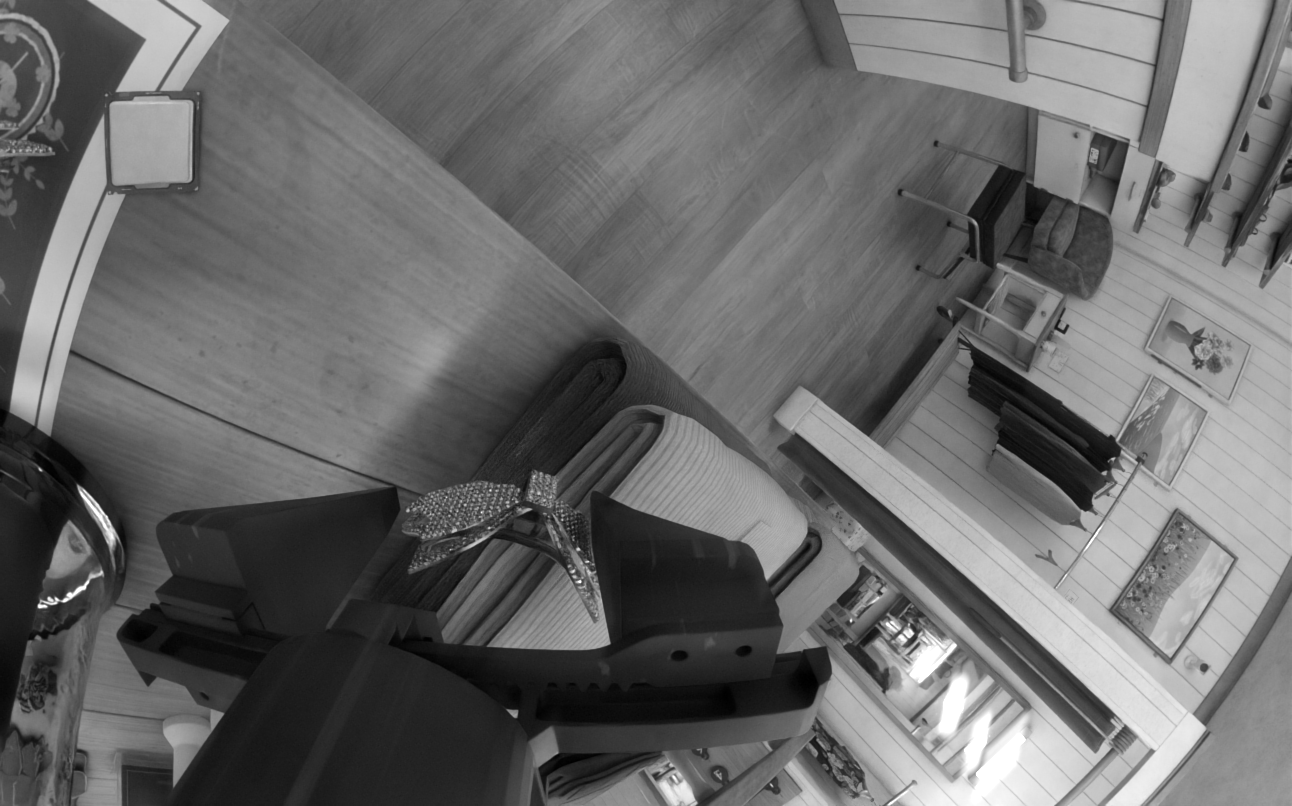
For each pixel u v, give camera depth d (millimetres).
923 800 1882
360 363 202
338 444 216
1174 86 421
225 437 176
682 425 211
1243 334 1648
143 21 78
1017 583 1267
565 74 832
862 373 2364
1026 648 1238
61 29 61
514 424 276
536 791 75
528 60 777
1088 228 2300
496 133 836
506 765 60
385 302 194
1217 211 1473
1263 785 595
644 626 79
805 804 1312
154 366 141
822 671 79
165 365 144
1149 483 1847
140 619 75
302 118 132
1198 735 691
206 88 105
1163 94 450
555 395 267
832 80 1184
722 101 1055
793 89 1137
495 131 832
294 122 131
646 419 228
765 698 81
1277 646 975
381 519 148
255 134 125
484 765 56
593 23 790
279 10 490
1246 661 1127
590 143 955
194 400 159
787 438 2261
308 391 192
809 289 1691
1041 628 1160
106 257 109
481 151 841
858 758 2191
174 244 126
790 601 462
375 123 150
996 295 2529
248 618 84
